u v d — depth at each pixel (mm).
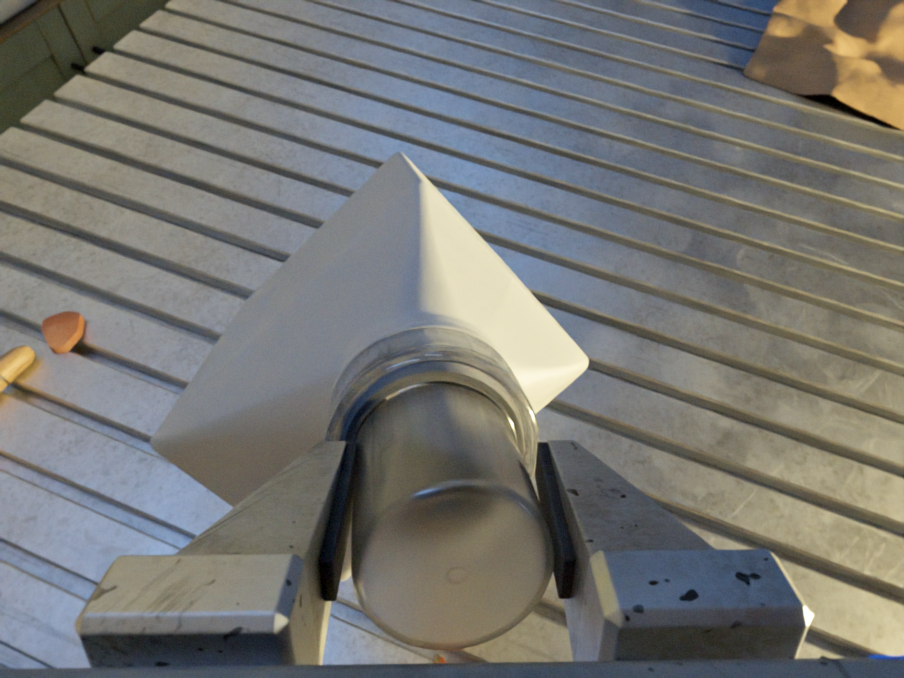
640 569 79
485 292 165
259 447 169
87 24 1057
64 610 337
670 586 76
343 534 106
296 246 489
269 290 252
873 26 700
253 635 72
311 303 166
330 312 161
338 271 165
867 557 378
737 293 488
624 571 79
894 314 485
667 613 73
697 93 632
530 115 606
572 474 109
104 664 74
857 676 65
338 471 112
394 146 561
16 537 357
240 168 534
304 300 168
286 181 529
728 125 606
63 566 350
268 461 171
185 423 173
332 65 623
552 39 672
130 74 597
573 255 501
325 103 589
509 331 166
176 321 450
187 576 77
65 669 66
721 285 492
